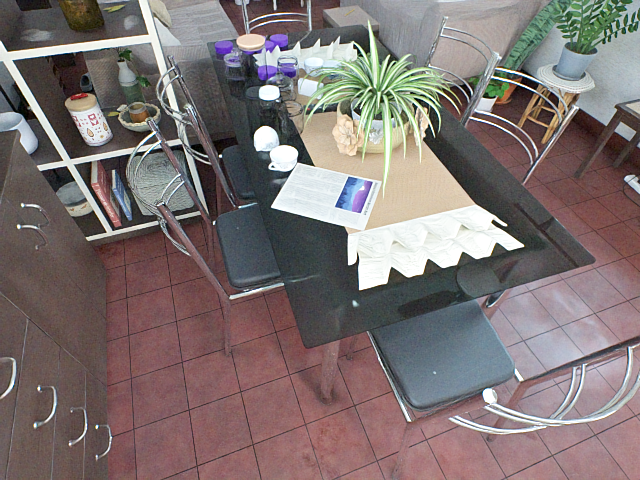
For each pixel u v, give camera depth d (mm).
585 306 1785
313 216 1093
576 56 2241
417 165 1247
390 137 1060
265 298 1789
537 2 2623
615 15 2008
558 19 2242
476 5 2562
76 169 1618
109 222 1897
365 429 1429
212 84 2145
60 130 1551
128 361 1585
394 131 1197
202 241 2008
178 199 1961
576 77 2340
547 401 1504
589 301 1803
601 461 1371
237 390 1515
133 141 1662
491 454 1381
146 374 1551
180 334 1666
